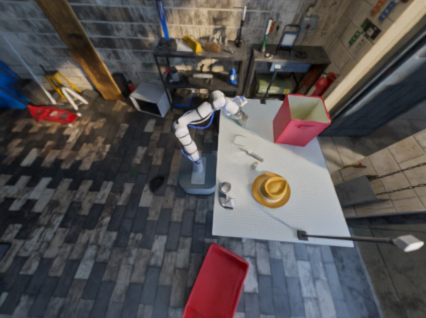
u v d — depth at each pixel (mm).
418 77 1308
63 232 1505
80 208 1622
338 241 825
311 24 1501
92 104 2431
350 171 1294
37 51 2016
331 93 1570
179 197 1693
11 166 1864
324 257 1423
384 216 1113
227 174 1018
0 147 2001
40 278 1323
